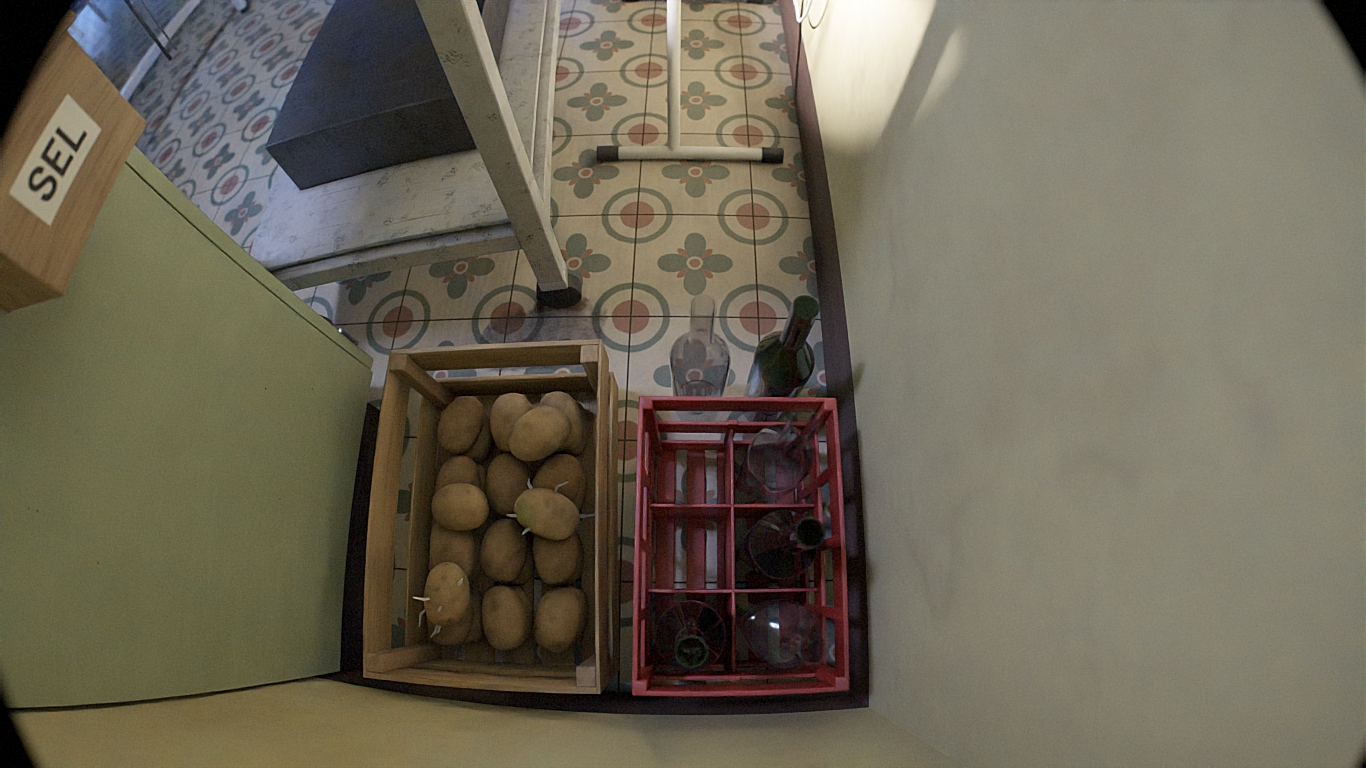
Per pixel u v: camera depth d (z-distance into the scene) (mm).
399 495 744
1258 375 136
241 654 411
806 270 869
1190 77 145
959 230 380
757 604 708
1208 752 135
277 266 613
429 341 819
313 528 561
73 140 157
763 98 992
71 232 173
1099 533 230
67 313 229
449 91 573
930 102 406
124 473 292
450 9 336
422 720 447
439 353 636
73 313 235
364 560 673
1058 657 251
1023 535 300
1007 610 310
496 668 621
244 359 445
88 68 151
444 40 363
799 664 648
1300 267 112
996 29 287
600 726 494
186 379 365
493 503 663
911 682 450
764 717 538
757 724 509
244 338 443
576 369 809
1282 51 95
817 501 628
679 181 920
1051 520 272
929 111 410
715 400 566
